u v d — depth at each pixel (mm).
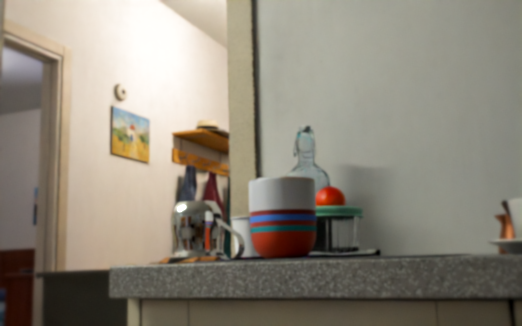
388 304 619
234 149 1344
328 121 1273
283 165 1301
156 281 694
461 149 1150
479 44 1166
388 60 1238
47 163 3108
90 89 3420
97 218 3367
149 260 3809
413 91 1206
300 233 668
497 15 1160
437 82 1189
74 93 3287
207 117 4764
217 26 4725
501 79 1139
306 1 1339
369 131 1232
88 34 3452
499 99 1135
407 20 1234
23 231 6860
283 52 1343
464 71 1170
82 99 3346
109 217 3469
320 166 1265
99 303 2328
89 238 3287
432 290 565
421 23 1221
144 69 3971
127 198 3652
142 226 3773
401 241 1171
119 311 2319
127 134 3685
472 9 1182
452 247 1129
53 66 3207
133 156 3722
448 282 560
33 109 7075
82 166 3290
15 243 6883
